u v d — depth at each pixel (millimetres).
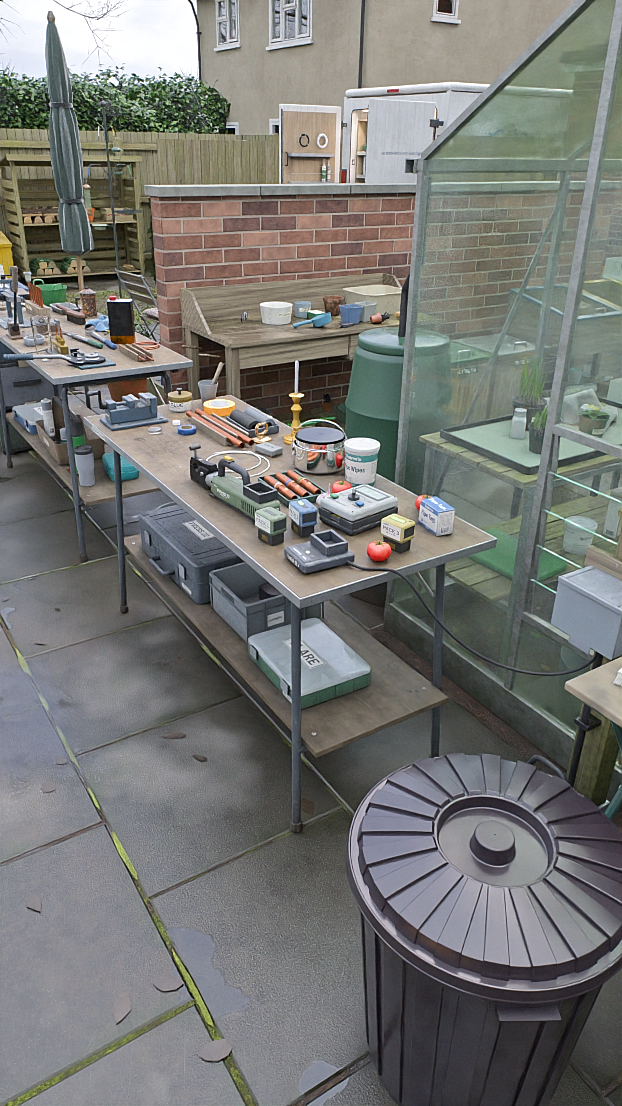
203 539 2776
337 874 2058
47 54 5286
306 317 4267
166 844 2136
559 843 1388
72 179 5597
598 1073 1630
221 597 2555
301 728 2114
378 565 1887
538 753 2480
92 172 10746
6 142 10028
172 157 10212
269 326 4050
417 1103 1485
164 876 2043
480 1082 1384
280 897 1992
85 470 3527
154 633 3052
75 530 3846
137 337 3769
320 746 2052
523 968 1206
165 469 2418
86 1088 1587
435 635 2230
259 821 2214
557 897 1300
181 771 2384
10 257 10036
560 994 1201
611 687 1540
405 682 2303
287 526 2071
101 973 1805
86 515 4014
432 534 2043
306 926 1920
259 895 1997
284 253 4300
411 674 2338
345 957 1849
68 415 3301
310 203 4264
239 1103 1567
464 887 1304
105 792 2303
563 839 1406
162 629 3078
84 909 1954
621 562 1815
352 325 4082
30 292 4243
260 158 10838
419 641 2922
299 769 2101
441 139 2251
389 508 2079
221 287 4116
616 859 1376
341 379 4841
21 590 3327
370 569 1858
